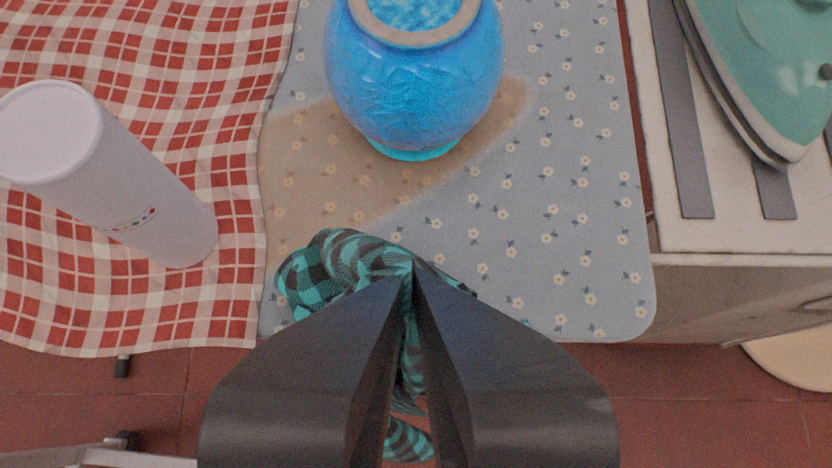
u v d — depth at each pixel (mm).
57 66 413
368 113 310
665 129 412
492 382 75
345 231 244
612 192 384
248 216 374
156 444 1125
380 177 386
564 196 382
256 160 390
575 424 69
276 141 395
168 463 926
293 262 321
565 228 375
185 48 420
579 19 432
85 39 421
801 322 825
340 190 383
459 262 366
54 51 418
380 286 124
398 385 500
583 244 371
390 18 283
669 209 391
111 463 925
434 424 110
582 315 355
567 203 381
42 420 1139
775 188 393
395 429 309
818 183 398
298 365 80
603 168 390
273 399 71
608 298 359
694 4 420
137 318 351
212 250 366
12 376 1168
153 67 414
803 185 397
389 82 288
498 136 398
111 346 345
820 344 1163
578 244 371
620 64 419
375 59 283
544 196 382
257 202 378
